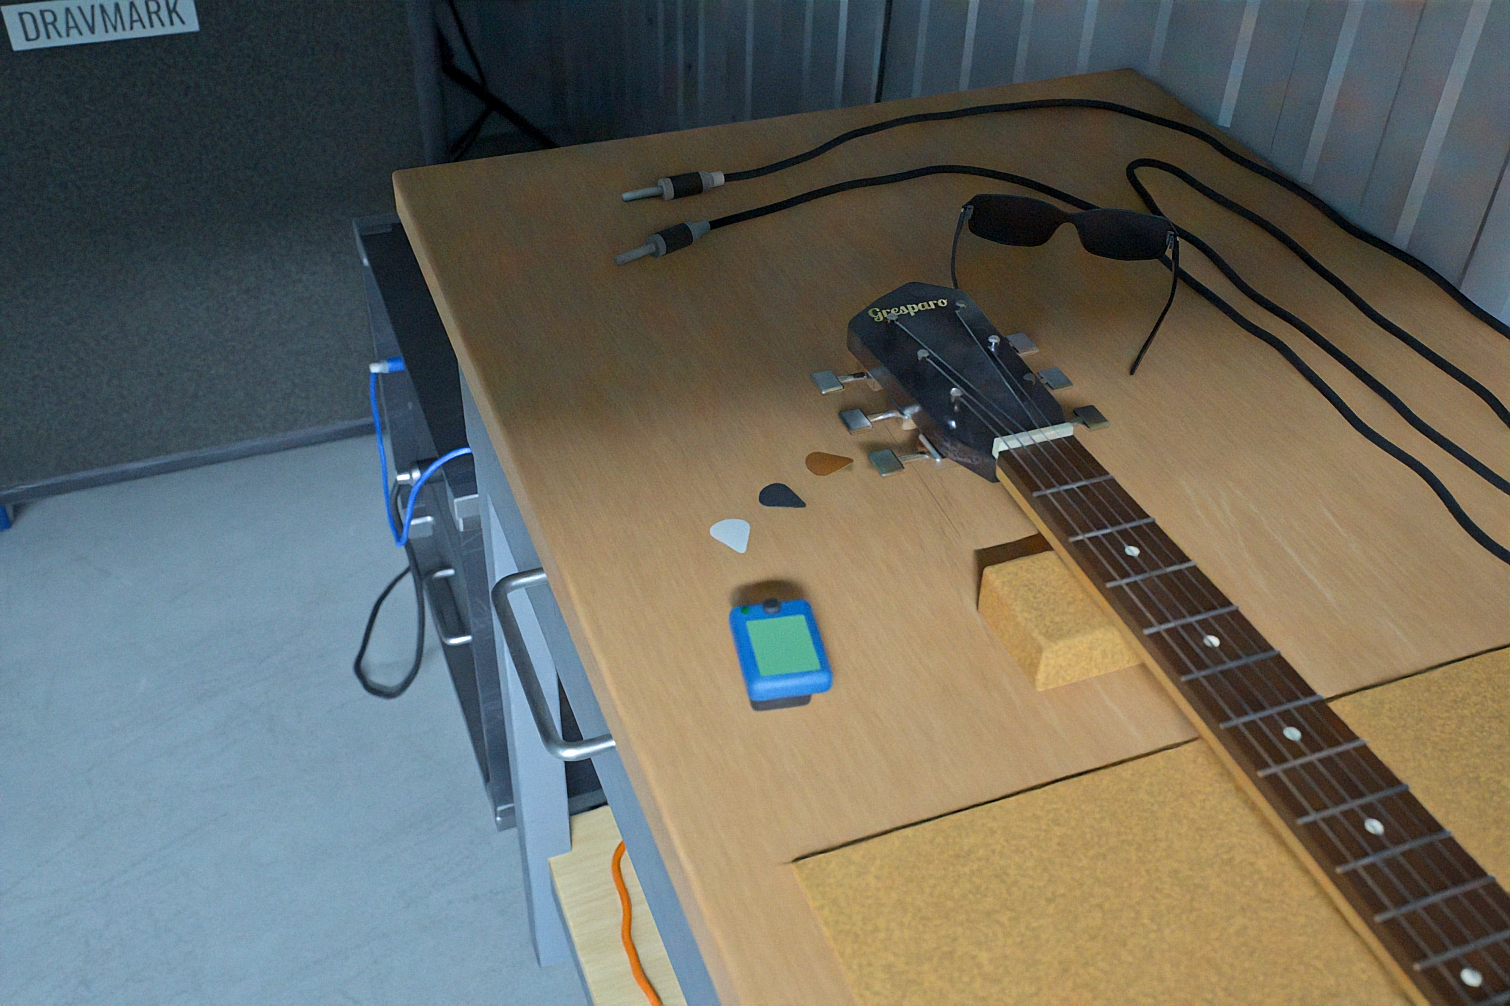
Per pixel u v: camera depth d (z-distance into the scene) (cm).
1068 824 60.5
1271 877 58.7
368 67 181.2
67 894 163.3
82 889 163.8
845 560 73.6
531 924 156.1
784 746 64.0
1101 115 115.4
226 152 181.2
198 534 211.0
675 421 82.3
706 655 68.1
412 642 195.2
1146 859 59.3
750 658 63.1
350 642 194.9
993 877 58.4
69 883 164.4
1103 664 67.1
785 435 81.6
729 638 69.1
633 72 263.4
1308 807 54.1
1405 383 87.2
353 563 207.0
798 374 86.3
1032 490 69.0
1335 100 102.1
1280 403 85.2
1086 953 55.8
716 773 62.7
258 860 167.5
